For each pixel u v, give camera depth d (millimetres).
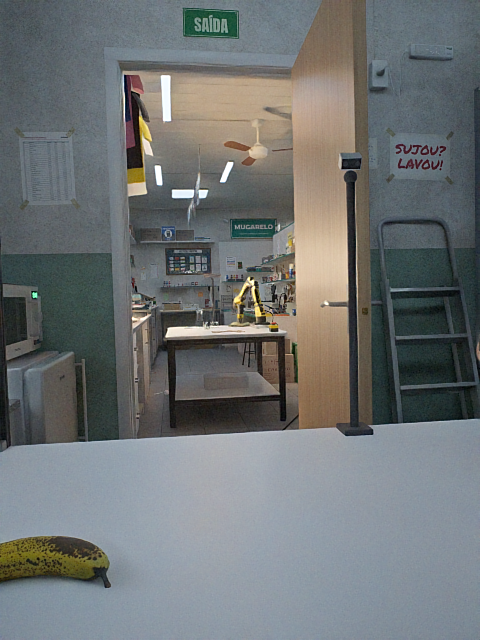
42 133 1935
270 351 5626
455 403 2246
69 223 1966
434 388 1990
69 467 821
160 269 9813
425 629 402
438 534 560
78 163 1961
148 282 9791
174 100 4418
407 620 414
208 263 9940
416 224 2179
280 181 7708
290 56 2054
